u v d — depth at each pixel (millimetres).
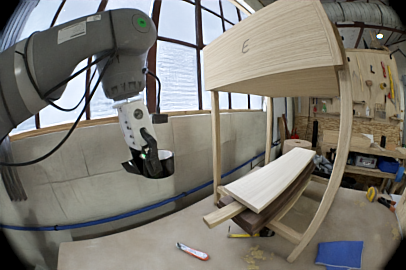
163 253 285
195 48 768
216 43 353
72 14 217
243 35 256
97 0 280
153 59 568
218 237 363
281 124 1504
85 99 401
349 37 1494
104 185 425
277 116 1538
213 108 478
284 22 158
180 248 312
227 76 339
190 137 705
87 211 353
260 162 1249
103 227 395
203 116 749
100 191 410
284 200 344
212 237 365
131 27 135
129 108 209
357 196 288
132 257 240
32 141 184
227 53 321
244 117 1024
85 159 370
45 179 223
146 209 527
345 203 304
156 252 284
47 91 76
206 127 772
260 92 496
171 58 673
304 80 233
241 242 327
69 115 366
